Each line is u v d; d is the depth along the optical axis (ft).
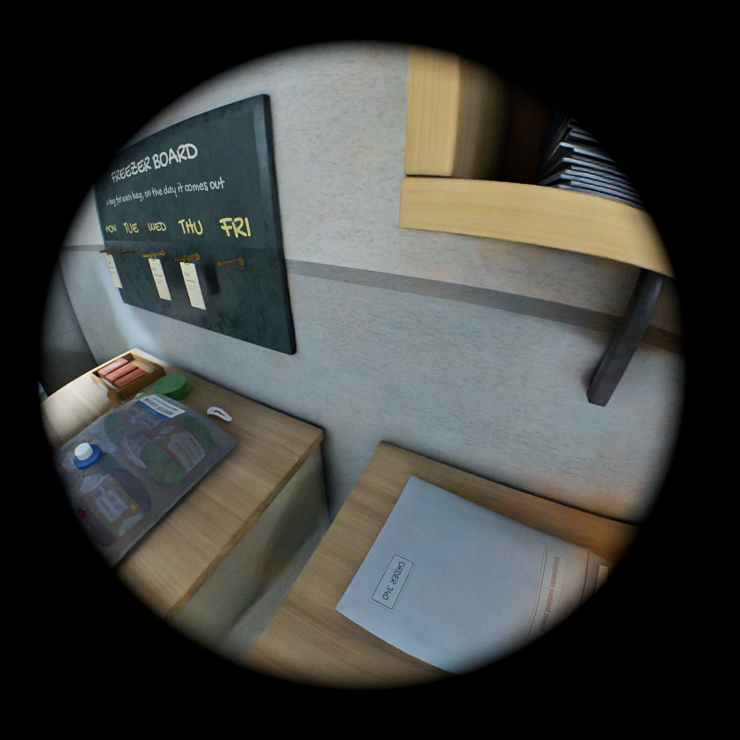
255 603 1.851
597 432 1.199
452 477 1.606
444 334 1.328
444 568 1.101
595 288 0.952
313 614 1.034
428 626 0.928
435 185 0.264
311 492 2.254
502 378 1.301
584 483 1.354
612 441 1.182
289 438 2.009
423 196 0.274
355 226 1.265
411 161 0.268
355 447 2.085
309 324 1.690
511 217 0.248
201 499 1.581
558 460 1.365
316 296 1.563
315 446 2.033
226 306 1.886
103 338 3.693
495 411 1.403
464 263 1.134
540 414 1.296
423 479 1.596
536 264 1.012
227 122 1.209
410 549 1.174
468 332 1.270
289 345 1.785
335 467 2.351
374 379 1.669
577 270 0.954
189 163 1.432
